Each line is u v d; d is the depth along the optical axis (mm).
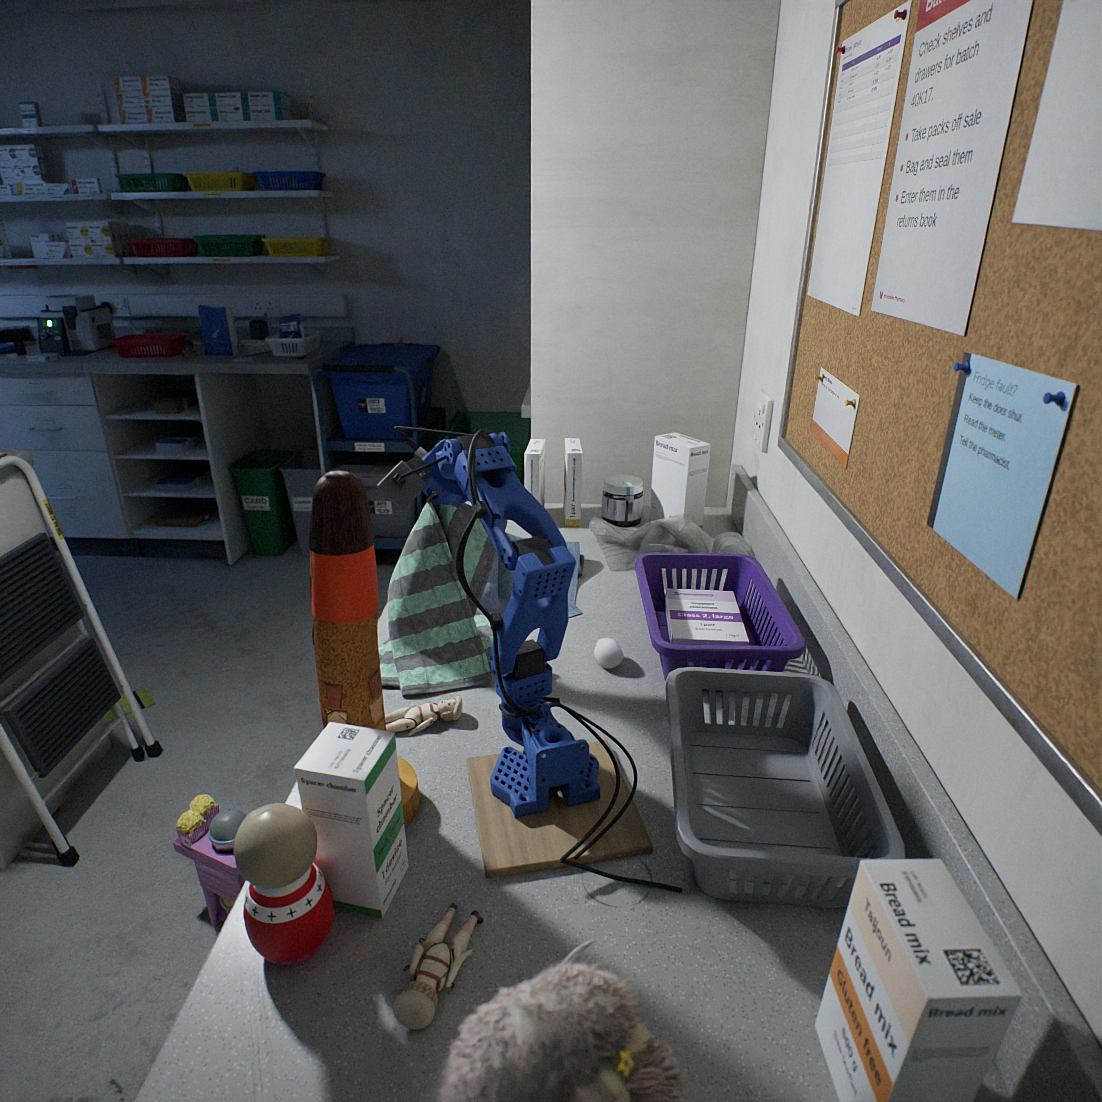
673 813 710
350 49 2986
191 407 3228
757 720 843
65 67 3057
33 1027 1404
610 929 592
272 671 2562
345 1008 528
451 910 595
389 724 816
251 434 3507
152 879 1741
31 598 1746
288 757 2153
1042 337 481
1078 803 425
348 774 542
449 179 3175
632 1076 343
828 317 913
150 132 3081
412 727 819
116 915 1646
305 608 2979
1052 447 465
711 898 619
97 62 3044
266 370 2913
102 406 3070
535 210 1354
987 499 541
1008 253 522
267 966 558
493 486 728
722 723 813
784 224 1163
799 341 1035
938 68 625
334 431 3239
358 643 622
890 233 725
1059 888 463
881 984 417
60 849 1751
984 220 551
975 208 564
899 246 704
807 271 998
